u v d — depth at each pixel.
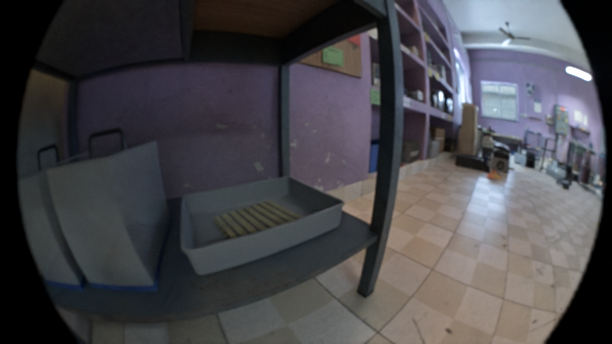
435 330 0.232
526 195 0.760
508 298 0.190
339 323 0.319
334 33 0.387
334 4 0.364
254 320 0.317
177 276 0.203
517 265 0.280
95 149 0.307
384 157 0.327
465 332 0.182
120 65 0.290
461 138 2.419
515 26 1.386
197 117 0.535
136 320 0.094
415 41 1.477
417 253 0.544
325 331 0.298
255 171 0.696
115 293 0.107
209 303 0.172
